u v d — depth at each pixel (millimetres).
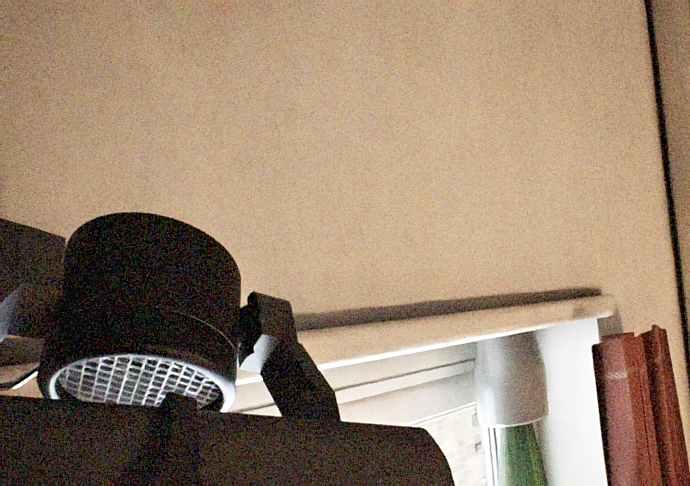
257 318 163
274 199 423
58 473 90
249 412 533
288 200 432
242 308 172
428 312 536
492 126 647
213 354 139
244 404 530
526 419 660
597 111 861
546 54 759
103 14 345
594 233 814
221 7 405
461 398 784
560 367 851
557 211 740
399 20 546
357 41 502
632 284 896
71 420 97
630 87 970
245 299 397
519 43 709
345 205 473
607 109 890
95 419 100
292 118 442
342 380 618
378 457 156
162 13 373
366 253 485
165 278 134
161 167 363
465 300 580
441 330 509
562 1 809
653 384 754
